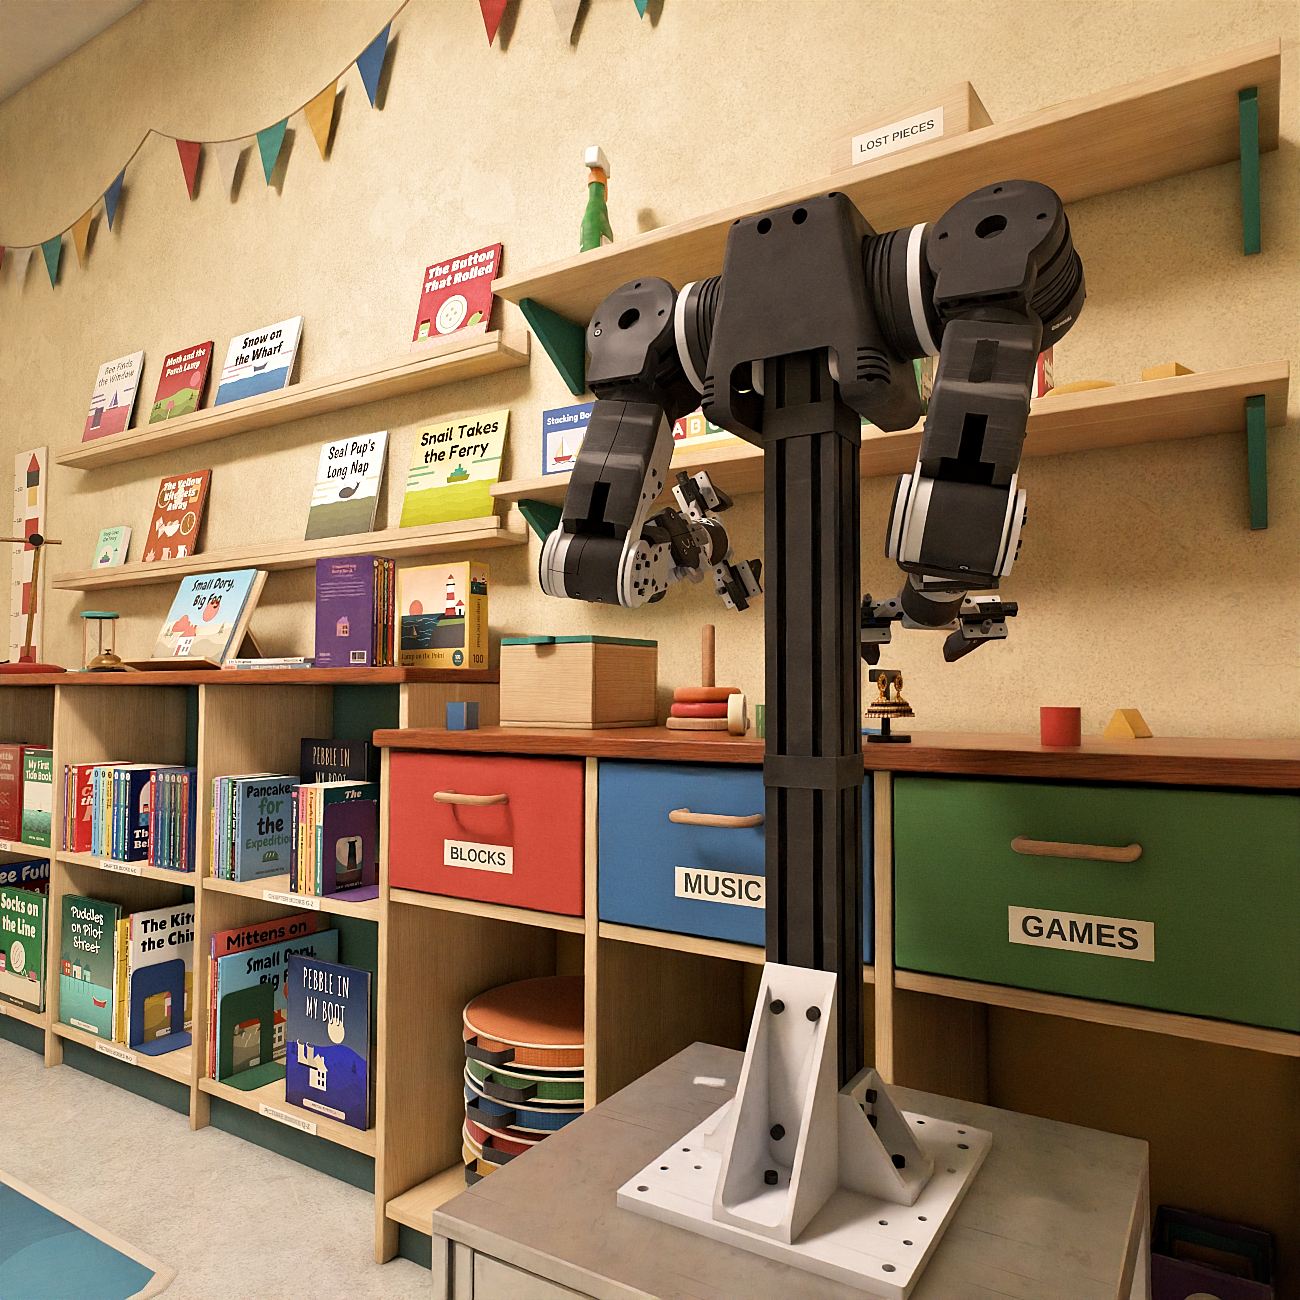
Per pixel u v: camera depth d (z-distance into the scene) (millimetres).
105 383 2739
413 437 2074
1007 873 958
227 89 2501
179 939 2116
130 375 2667
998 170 1275
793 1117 734
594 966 1231
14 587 3024
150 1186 1648
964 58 1451
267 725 2006
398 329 2113
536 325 1714
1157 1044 1244
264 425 2336
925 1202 700
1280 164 1225
